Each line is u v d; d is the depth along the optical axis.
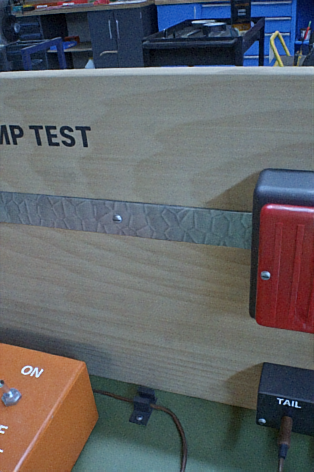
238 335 0.382
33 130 0.340
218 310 0.375
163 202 0.337
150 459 0.393
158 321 0.405
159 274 0.375
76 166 0.345
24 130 0.343
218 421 0.420
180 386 0.443
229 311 0.371
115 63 4.505
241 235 0.326
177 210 0.333
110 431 0.420
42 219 0.381
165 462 0.389
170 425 0.421
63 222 0.375
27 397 0.356
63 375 0.373
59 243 0.394
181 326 0.399
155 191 0.334
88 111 0.317
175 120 0.299
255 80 0.269
